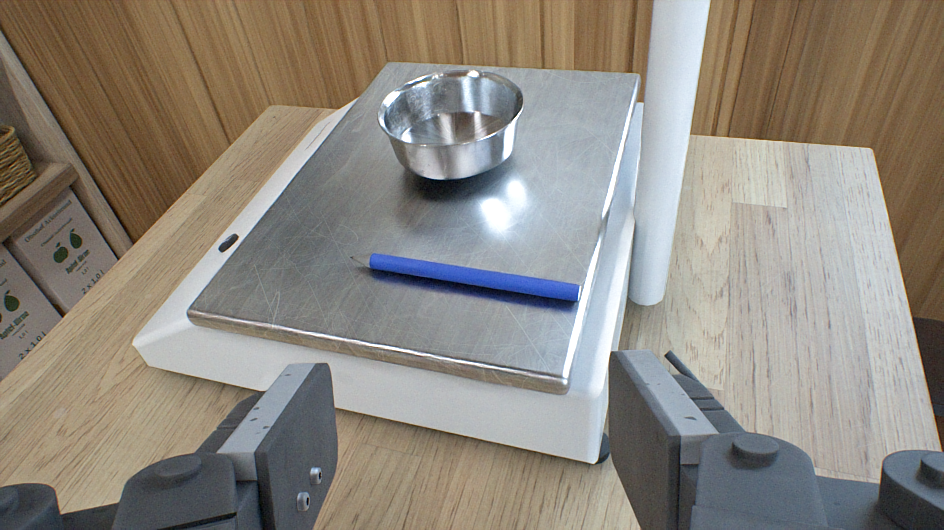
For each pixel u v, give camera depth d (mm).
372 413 412
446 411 382
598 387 331
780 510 63
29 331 1538
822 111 1022
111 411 460
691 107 357
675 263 509
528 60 1048
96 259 1703
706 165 596
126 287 556
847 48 947
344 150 484
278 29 1150
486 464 400
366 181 451
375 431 425
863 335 440
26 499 72
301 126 725
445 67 565
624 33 970
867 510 71
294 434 95
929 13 884
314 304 368
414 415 397
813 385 416
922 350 1293
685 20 318
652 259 432
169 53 1265
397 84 551
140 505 69
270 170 667
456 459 404
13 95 1433
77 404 468
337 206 434
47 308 1575
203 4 1161
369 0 1058
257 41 1182
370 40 1110
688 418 87
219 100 1312
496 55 1059
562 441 367
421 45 1087
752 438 75
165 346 434
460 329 343
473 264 379
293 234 417
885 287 469
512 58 1054
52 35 1325
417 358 335
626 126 469
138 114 1413
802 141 1067
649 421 91
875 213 526
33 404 472
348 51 1139
